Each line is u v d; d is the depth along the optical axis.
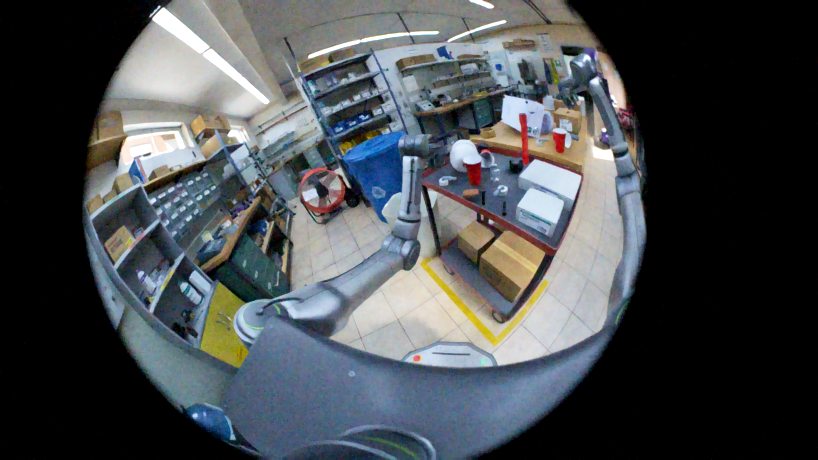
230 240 1.110
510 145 0.710
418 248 0.503
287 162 4.950
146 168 0.664
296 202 3.967
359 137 2.302
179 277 0.737
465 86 2.669
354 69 2.033
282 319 0.148
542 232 0.310
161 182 0.799
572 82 0.135
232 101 2.572
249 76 2.105
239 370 0.087
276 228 2.324
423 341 0.801
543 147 0.549
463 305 0.884
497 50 3.204
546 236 0.296
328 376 0.083
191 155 1.500
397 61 2.066
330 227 2.400
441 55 2.219
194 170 1.480
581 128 0.442
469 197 0.586
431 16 2.055
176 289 0.642
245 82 2.118
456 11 1.751
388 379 0.072
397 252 0.478
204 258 0.943
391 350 0.823
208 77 1.282
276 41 1.520
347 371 0.084
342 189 2.507
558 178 0.346
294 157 4.939
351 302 0.306
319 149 5.689
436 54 2.256
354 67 2.020
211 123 1.855
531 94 2.986
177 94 0.999
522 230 0.336
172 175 0.943
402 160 0.514
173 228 0.810
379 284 0.383
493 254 0.723
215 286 0.856
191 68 0.848
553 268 0.655
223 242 1.080
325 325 0.243
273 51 1.789
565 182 0.315
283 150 5.282
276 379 0.081
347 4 1.289
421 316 0.958
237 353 0.614
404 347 0.812
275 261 1.779
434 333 0.817
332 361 0.094
